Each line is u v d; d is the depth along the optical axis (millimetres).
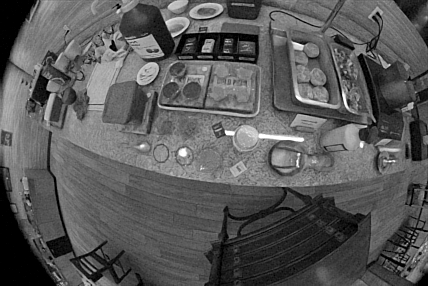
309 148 398
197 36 438
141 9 228
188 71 403
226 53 402
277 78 423
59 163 1108
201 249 1075
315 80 394
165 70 440
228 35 435
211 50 435
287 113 418
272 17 512
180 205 1173
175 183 1215
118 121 281
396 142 411
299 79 393
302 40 436
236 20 498
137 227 1079
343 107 368
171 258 1019
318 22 530
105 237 968
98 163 1199
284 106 405
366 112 368
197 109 378
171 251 1044
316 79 391
